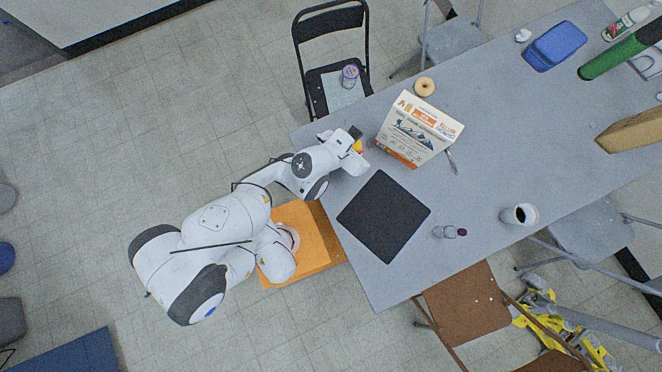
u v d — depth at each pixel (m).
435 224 0.905
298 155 0.611
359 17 1.171
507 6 1.492
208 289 0.415
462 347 1.473
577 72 1.008
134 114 1.856
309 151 0.610
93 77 1.933
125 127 1.836
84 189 1.747
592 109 0.978
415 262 0.880
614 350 1.446
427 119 0.666
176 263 0.425
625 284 1.517
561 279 1.533
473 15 1.721
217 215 0.444
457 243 0.889
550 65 0.962
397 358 1.472
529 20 1.417
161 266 0.421
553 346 1.377
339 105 1.323
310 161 0.598
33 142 1.834
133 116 1.853
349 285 1.563
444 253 0.884
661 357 1.432
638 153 0.937
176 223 1.677
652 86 0.991
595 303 1.500
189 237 0.423
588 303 1.501
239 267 0.599
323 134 0.784
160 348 1.521
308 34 1.186
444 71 1.032
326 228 1.628
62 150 1.814
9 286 1.625
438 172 0.945
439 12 1.960
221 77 1.899
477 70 1.029
